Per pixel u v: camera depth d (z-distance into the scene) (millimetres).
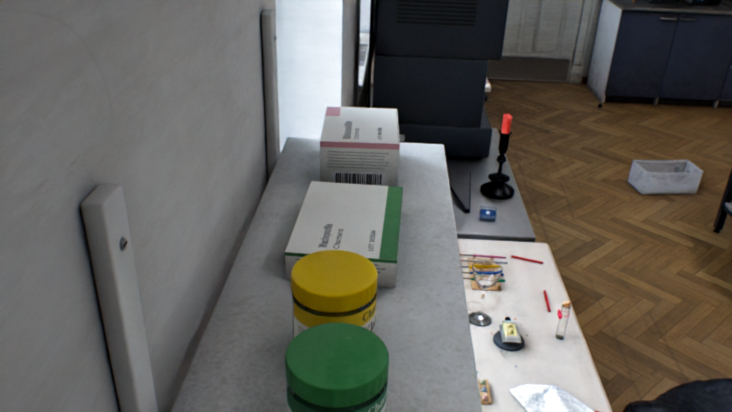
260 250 643
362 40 3882
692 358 2949
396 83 2655
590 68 6584
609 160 4947
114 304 359
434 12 2517
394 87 2663
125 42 380
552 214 4139
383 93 2677
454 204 2436
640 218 4131
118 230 350
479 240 2166
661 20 5774
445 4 2502
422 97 2677
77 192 331
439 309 567
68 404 333
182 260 510
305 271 475
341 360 391
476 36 2552
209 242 587
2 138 264
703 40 5836
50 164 303
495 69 6691
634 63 5960
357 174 757
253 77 737
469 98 2670
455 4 2500
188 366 542
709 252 3786
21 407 289
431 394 475
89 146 342
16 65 271
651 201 4351
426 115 2712
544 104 6079
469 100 2673
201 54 532
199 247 556
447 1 2496
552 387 1522
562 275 3519
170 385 497
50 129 301
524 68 6672
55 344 316
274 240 660
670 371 2867
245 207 730
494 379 1579
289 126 2094
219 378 483
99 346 366
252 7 713
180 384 522
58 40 304
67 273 325
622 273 3556
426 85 2653
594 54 6477
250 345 516
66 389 330
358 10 2757
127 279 365
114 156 373
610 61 5990
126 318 367
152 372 455
